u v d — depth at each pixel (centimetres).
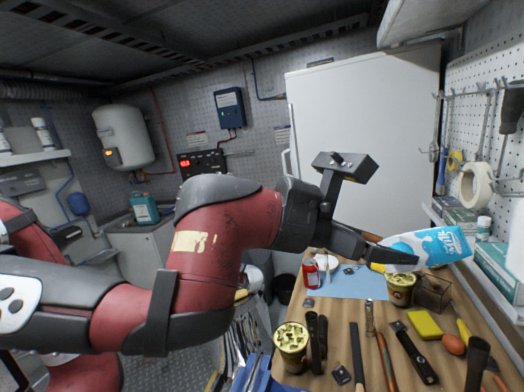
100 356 50.1
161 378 163.0
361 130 99.5
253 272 158.2
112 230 202.4
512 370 55.7
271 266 215.3
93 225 197.5
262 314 145.4
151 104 206.5
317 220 33.6
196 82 187.5
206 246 25.1
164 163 223.5
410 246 38.2
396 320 73.0
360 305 81.4
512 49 49.1
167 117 206.0
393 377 56.6
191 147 208.8
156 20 108.4
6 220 38.2
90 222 195.4
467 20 70.8
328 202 31.6
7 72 129.4
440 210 71.3
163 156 221.2
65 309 22.6
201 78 185.2
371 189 106.3
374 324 73.4
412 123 93.2
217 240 25.7
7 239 38.4
